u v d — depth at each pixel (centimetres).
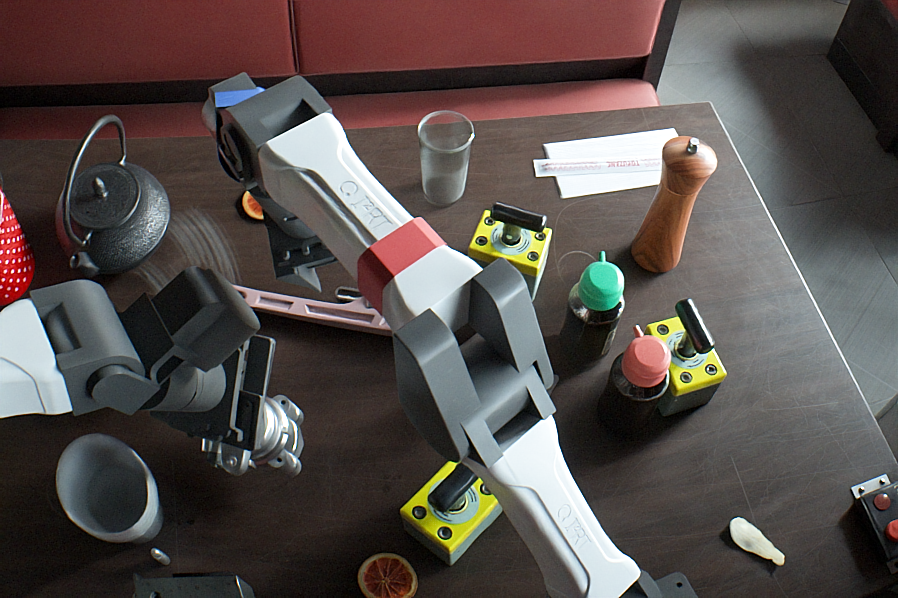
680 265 98.6
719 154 116.5
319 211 49.4
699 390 79.1
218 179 94.4
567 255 96.8
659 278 96.4
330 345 79.8
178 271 81.9
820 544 69.7
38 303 36.8
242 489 63.0
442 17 141.1
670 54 252.9
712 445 78.7
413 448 72.3
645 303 93.0
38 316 36.0
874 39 241.2
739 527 70.3
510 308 46.7
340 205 49.3
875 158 229.6
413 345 42.0
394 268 46.1
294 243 66.1
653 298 93.8
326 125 54.4
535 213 85.9
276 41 133.0
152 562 52.1
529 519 47.8
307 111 55.8
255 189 58.4
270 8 128.5
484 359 48.2
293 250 66.1
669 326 82.9
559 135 113.8
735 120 232.9
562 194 104.8
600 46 157.5
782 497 74.2
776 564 67.4
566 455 75.1
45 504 51.8
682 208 90.9
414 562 61.9
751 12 281.1
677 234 93.8
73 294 39.2
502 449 47.0
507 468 46.6
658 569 65.8
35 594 45.2
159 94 138.4
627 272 96.3
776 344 90.9
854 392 86.5
